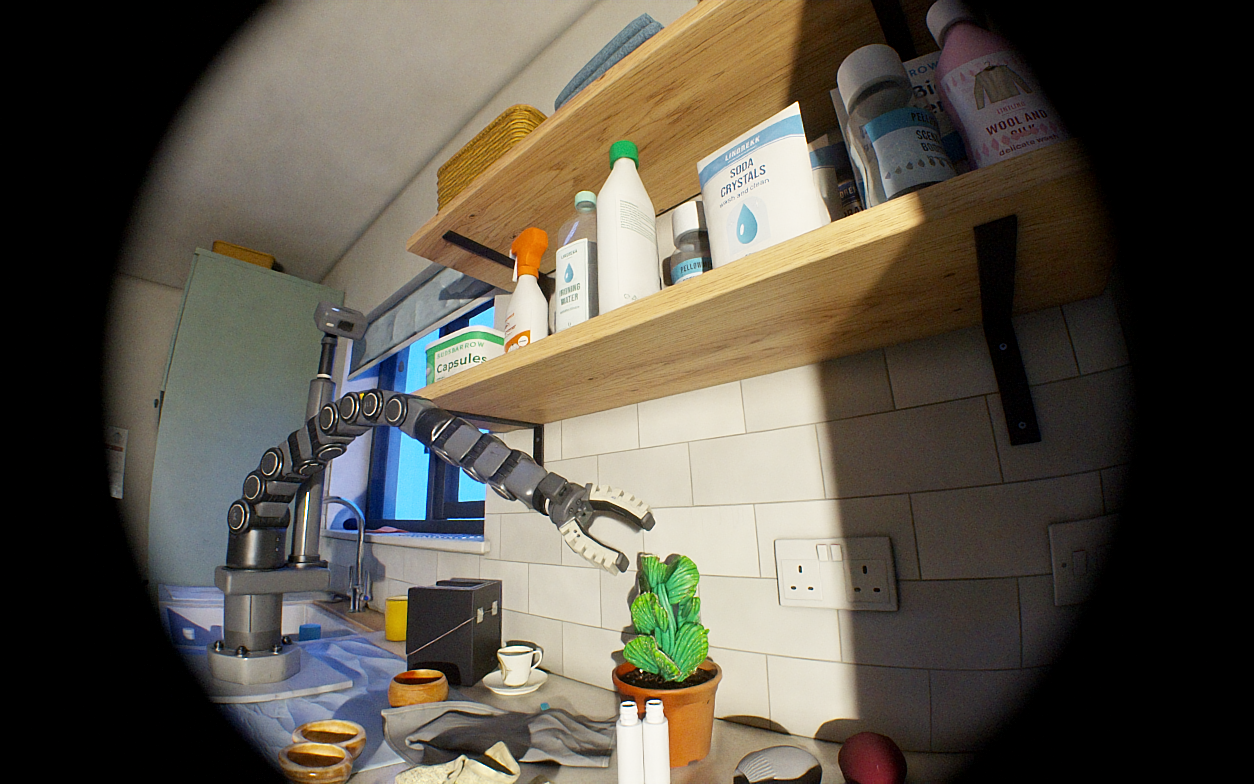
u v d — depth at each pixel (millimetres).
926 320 473
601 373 621
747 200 463
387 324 1754
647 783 433
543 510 501
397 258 1784
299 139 1591
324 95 1418
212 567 1550
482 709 612
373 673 777
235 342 1788
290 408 1917
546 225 880
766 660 573
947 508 478
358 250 2206
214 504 1611
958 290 403
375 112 1520
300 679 672
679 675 508
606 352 540
